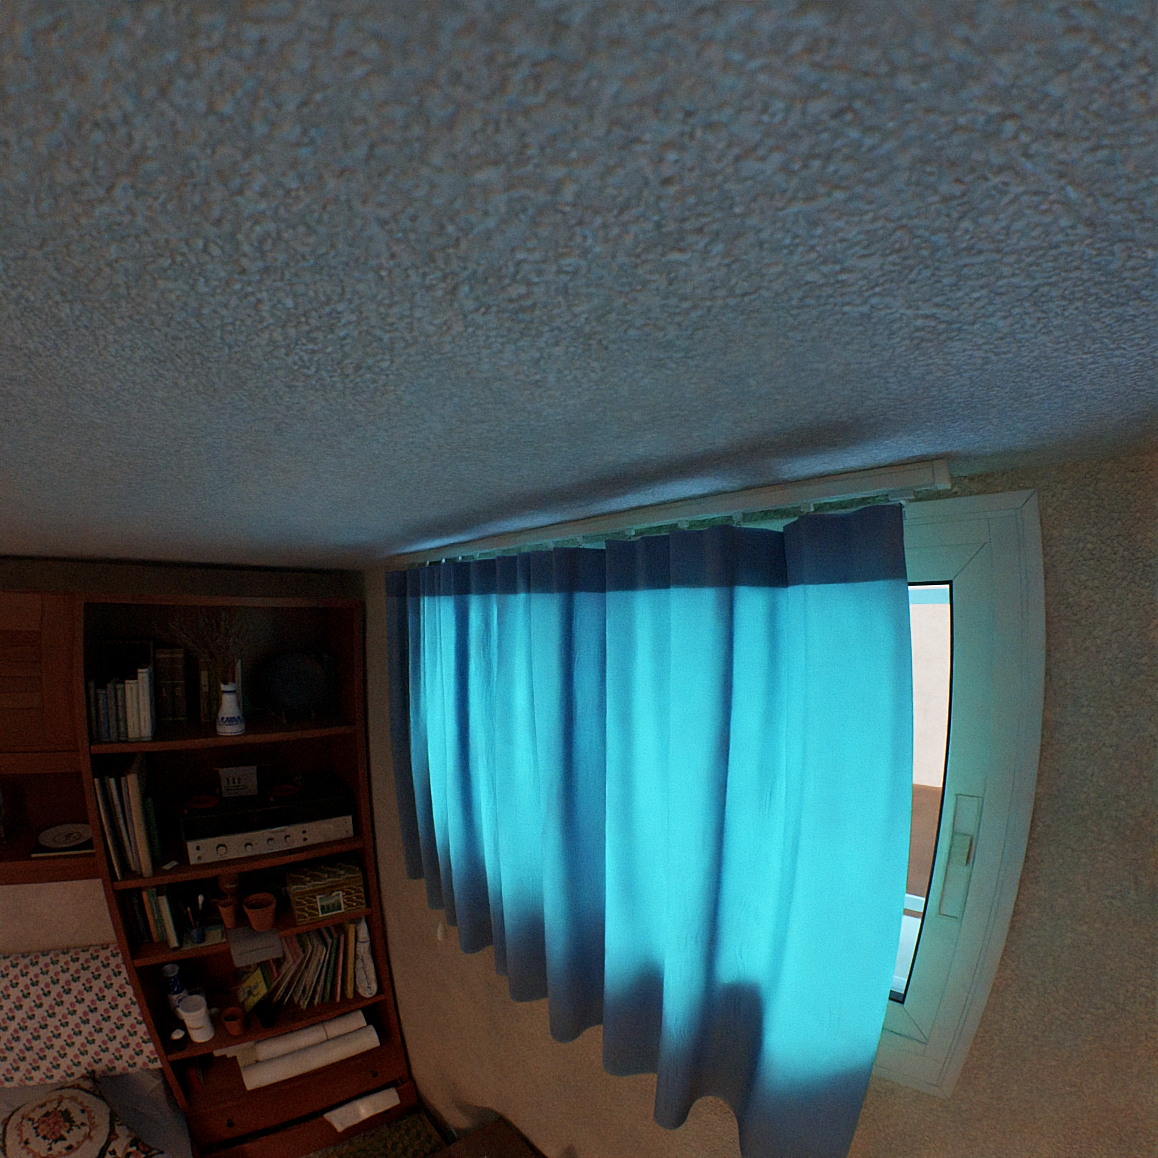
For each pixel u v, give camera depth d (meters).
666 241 0.133
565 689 0.611
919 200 0.100
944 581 0.387
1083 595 0.290
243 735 1.211
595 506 0.556
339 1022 1.294
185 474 0.358
